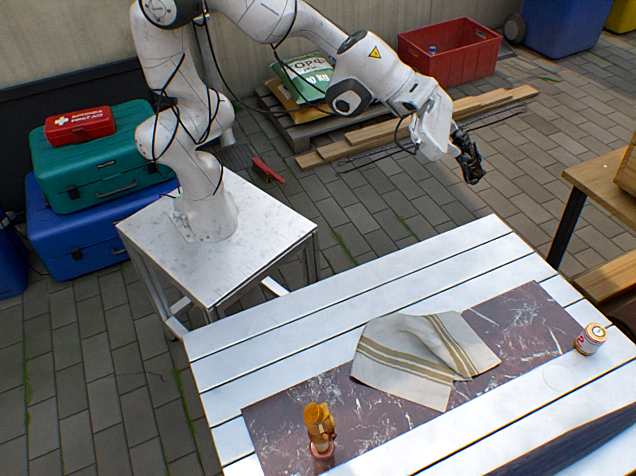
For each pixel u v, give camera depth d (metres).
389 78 0.981
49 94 2.255
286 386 0.965
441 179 2.468
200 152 1.316
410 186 2.445
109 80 2.324
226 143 2.647
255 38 1.002
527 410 0.902
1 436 1.666
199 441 1.613
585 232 2.157
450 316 1.042
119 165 1.957
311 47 3.122
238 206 1.509
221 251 1.393
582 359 0.966
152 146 1.149
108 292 2.084
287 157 2.677
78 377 1.807
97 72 2.280
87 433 1.655
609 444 0.851
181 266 1.362
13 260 2.062
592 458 0.837
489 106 2.868
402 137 2.726
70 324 1.978
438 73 2.981
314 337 1.040
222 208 1.383
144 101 2.185
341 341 1.029
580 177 1.254
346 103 1.036
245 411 0.931
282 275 2.091
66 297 2.079
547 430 0.874
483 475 0.794
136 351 1.870
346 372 0.975
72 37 2.176
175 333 1.756
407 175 2.507
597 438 0.826
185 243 1.424
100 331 1.945
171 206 1.543
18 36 2.090
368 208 2.351
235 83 3.062
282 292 1.849
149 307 2.014
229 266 1.351
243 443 0.892
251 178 2.568
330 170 2.574
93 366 1.836
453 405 0.914
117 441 1.630
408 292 1.107
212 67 2.421
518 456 0.846
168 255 1.394
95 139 1.983
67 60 2.224
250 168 2.628
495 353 0.984
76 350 1.890
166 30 1.045
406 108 0.992
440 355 0.960
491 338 1.008
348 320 1.065
